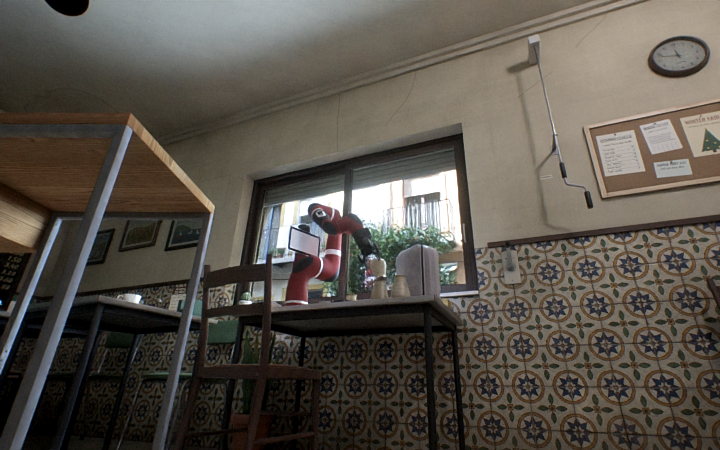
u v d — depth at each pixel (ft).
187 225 11.254
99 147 3.167
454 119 9.035
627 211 6.764
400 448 6.678
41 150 3.218
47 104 12.047
